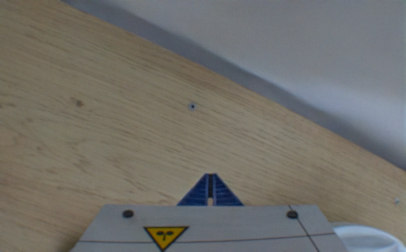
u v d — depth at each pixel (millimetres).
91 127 286
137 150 296
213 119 311
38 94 273
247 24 208
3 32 261
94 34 281
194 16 235
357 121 323
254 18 194
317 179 341
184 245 120
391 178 366
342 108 303
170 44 351
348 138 433
